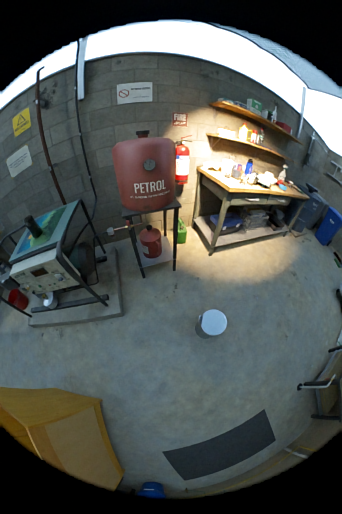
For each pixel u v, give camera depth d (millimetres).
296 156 1272
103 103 520
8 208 722
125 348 991
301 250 1791
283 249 1778
